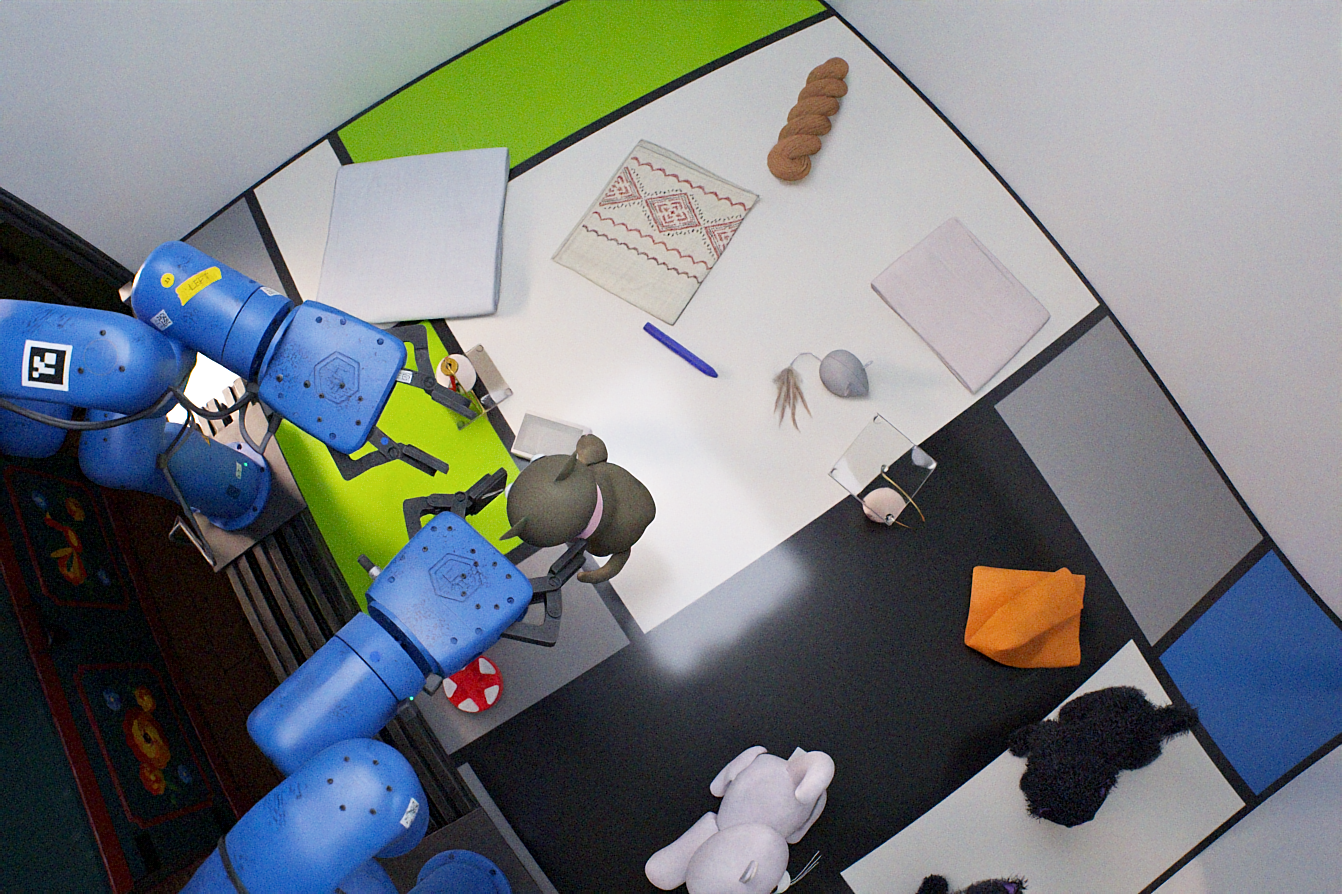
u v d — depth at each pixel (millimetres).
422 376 629
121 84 896
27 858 1105
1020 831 914
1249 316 830
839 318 1098
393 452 626
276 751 483
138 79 905
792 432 1062
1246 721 929
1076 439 1041
